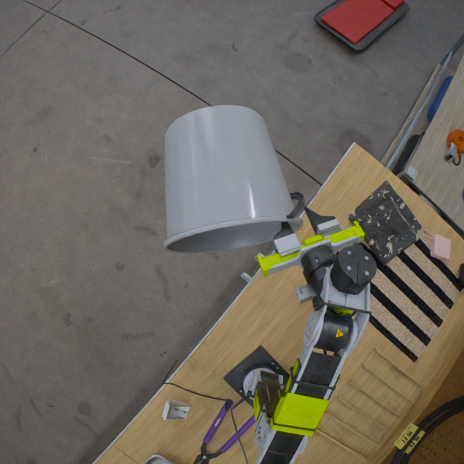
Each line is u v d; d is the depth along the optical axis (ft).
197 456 3.053
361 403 3.137
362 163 3.556
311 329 1.646
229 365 3.246
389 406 3.122
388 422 3.091
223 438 3.122
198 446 3.108
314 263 1.853
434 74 6.526
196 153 2.140
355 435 3.079
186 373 3.234
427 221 3.456
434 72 6.536
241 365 3.195
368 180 3.526
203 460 3.045
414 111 6.351
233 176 2.061
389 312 3.296
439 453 2.242
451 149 3.837
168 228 2.254
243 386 2.958
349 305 1.608
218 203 2.023
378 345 3.258
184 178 2.152
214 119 2.171
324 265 1.838
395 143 6.227
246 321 3.312
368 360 3.210
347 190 3.509
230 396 3.195
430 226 3.447
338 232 2.006
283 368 3.187
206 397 3.195
